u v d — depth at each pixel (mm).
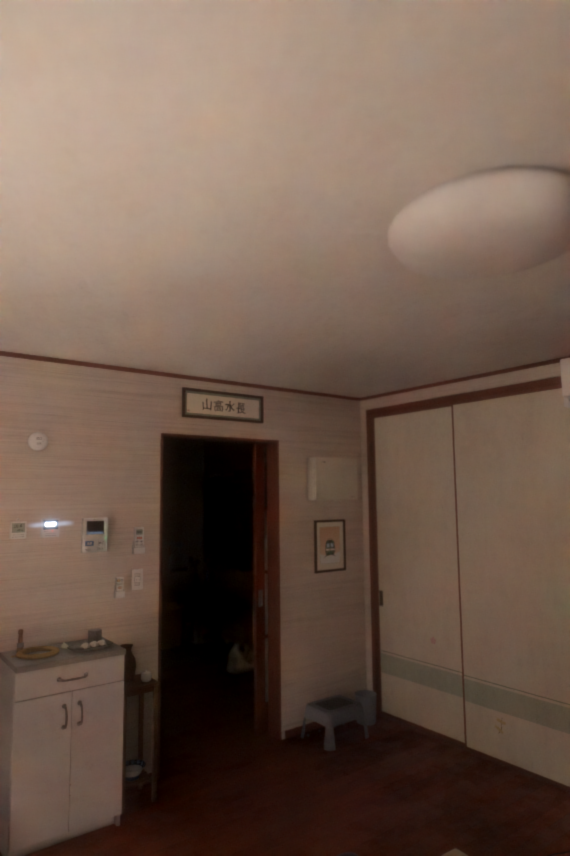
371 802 3101
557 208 1414
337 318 2569
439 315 2541
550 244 1565
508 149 1324
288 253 1878
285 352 3164
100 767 2856
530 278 2116
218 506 7367
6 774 2690
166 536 7326
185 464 7576
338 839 2770
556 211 1424
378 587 4443
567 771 3205
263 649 4047
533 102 1166
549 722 3300
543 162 1377
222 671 5465
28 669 2686
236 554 6833
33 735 2688
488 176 1378
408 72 1080
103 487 3338
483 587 3684
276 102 1158
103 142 1283
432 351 3175
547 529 3372
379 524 4471
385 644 4356
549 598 3340
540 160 1369
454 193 1414
